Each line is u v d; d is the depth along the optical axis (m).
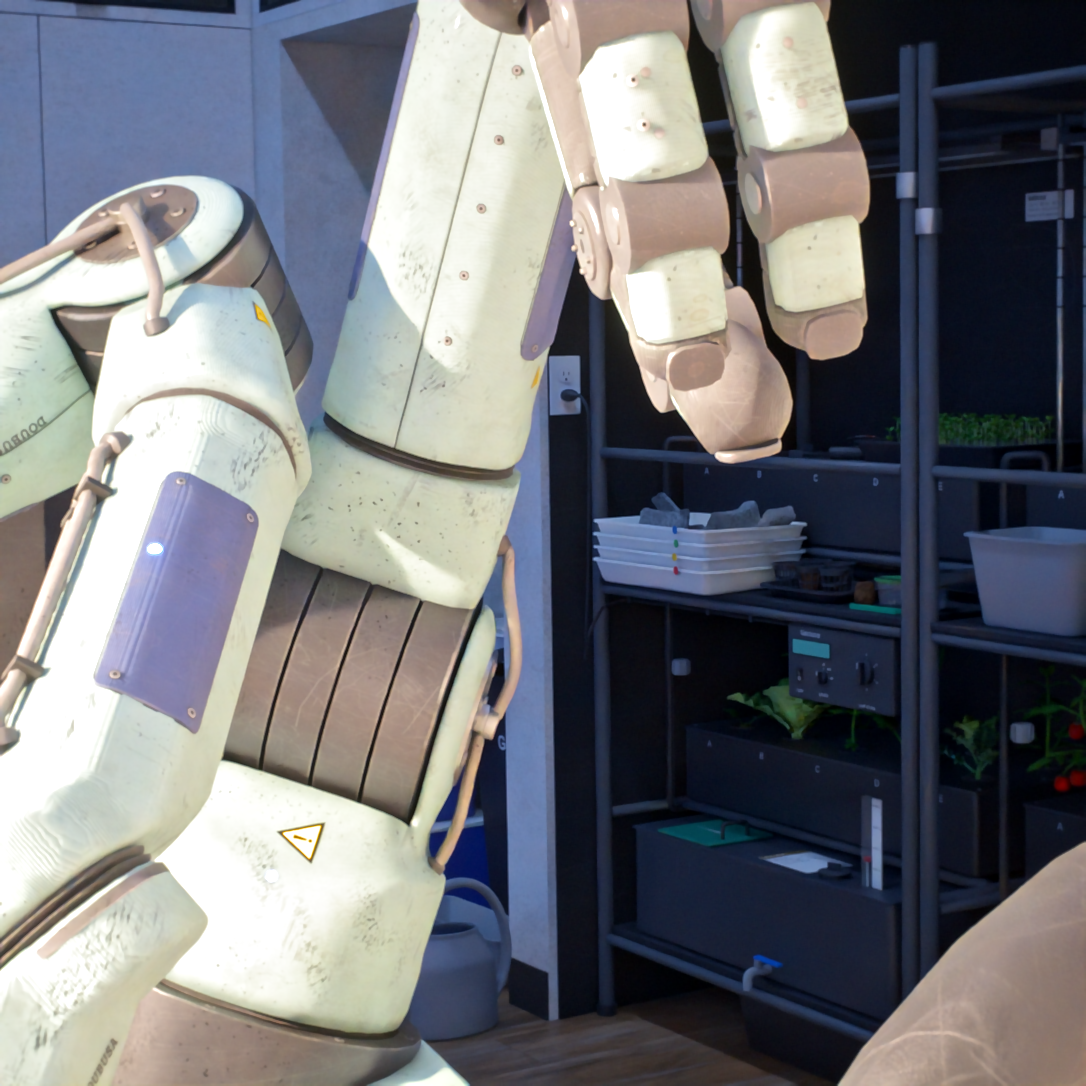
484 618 1.053
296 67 5.318
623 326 4.515
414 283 0.974
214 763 0.771
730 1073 4.193
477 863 5.341
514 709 4.577
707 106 4.592
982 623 3.642
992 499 3.852
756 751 4.393
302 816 1.028
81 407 0.959
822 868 4.050
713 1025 4.487
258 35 5.382
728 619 4.709
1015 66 4.231
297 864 1.013
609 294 0.535
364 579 1.041
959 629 3.608
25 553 1.192
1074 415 4.104
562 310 4.433
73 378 0.952
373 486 1.010
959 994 0.272
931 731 3.685
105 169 5.234
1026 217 4.174
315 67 5.345
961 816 3.910
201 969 0.999
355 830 1.029
